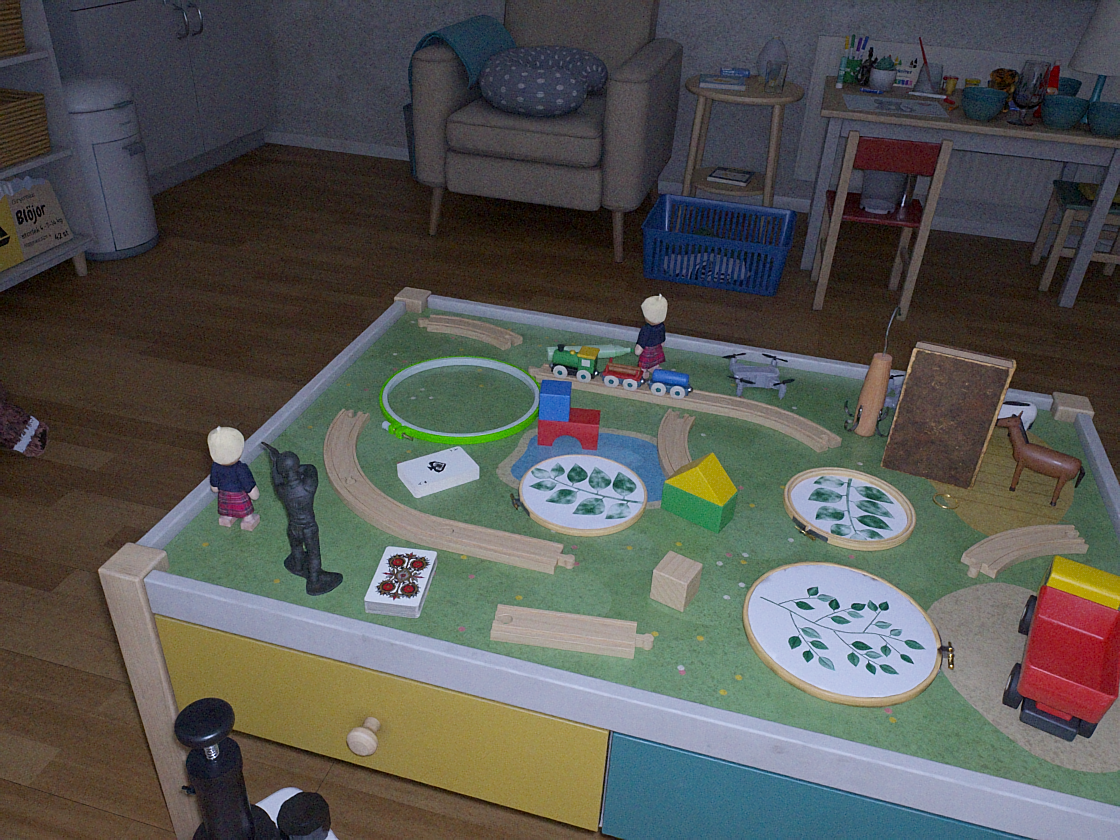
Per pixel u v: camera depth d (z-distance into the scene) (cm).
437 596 95.9
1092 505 115.3
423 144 293.0
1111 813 75.1
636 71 267.7
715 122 344.4
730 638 92.6
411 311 154.2
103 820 122.3
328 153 389.6
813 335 259.4
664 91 295.0
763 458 121.1
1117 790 79.2
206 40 336.7
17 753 130.5
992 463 122.6
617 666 88.7
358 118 382.9
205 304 258.5
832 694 85.6
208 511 106.2
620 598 96.9
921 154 246.2
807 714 84.8
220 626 93.9
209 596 92.0
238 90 360.7
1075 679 83.5
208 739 81.1
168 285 268.2
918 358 111.5
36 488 183.0
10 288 261.5
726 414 129.8
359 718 95.4
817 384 139.1
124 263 280.4
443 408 128.1
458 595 96.1
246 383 222.0
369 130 384.3
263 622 91.6
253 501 108.2
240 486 100.9
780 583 98.7
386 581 95.1
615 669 88.4
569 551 103.1
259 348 237.6
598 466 116.2
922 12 308.0
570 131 275.2
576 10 315.5
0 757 129.8
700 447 122.6
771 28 323.0
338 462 113.7
